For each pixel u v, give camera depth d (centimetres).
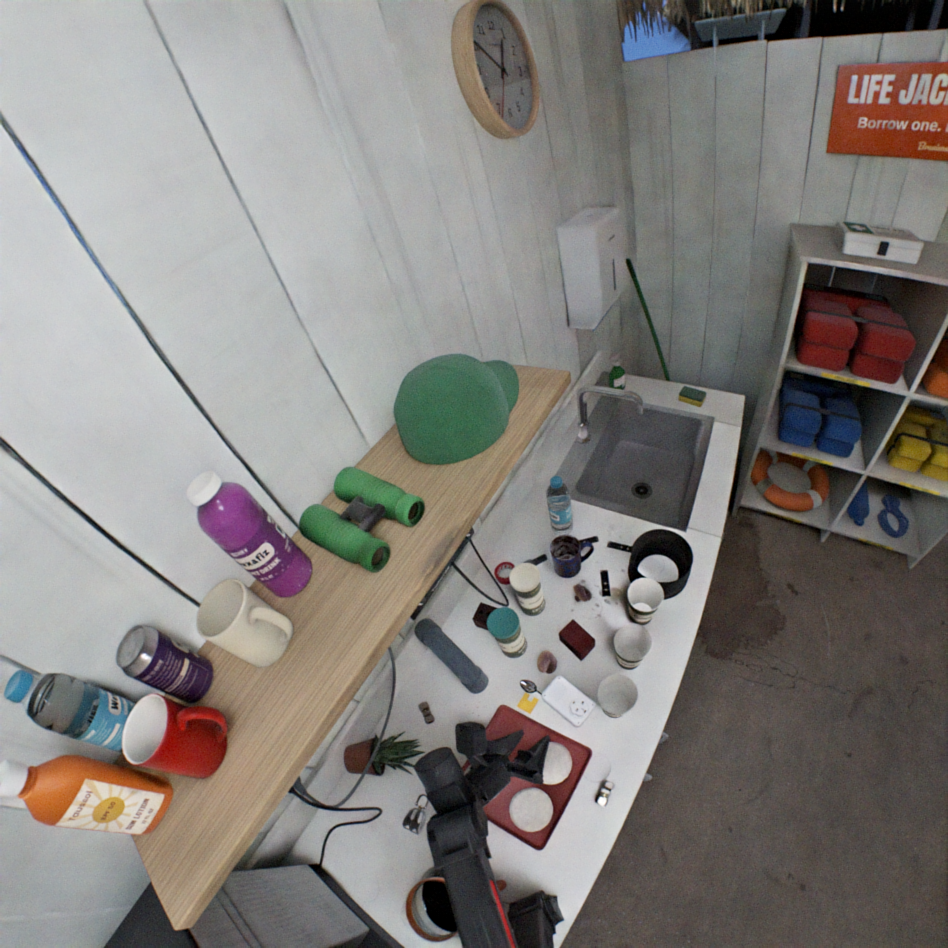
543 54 72.7
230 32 27.2
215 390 43.0
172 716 31.6
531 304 101.5
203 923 32.9
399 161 53.8
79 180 23.2
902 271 80.2
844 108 82.1
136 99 23.9
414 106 51.4
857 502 155.8
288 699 40.2
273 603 50.3
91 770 25.9
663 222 154.1
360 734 82.7
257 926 38.4
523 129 69.9
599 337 153.5
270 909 43.5
